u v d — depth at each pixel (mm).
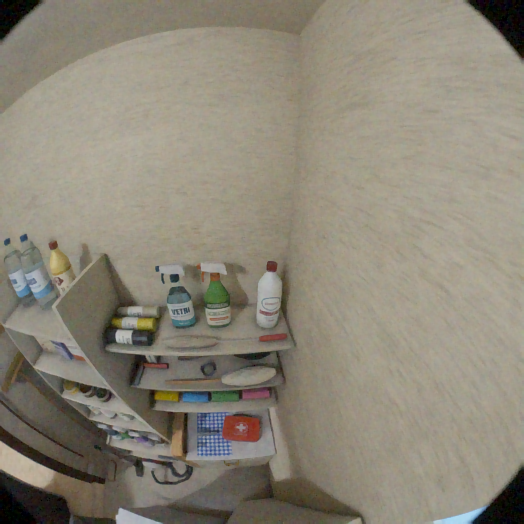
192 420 1168
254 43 403
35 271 454
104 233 640
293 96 515
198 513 826
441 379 145
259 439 1074
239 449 1001
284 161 623
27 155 393
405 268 228
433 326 174
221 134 555
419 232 199
